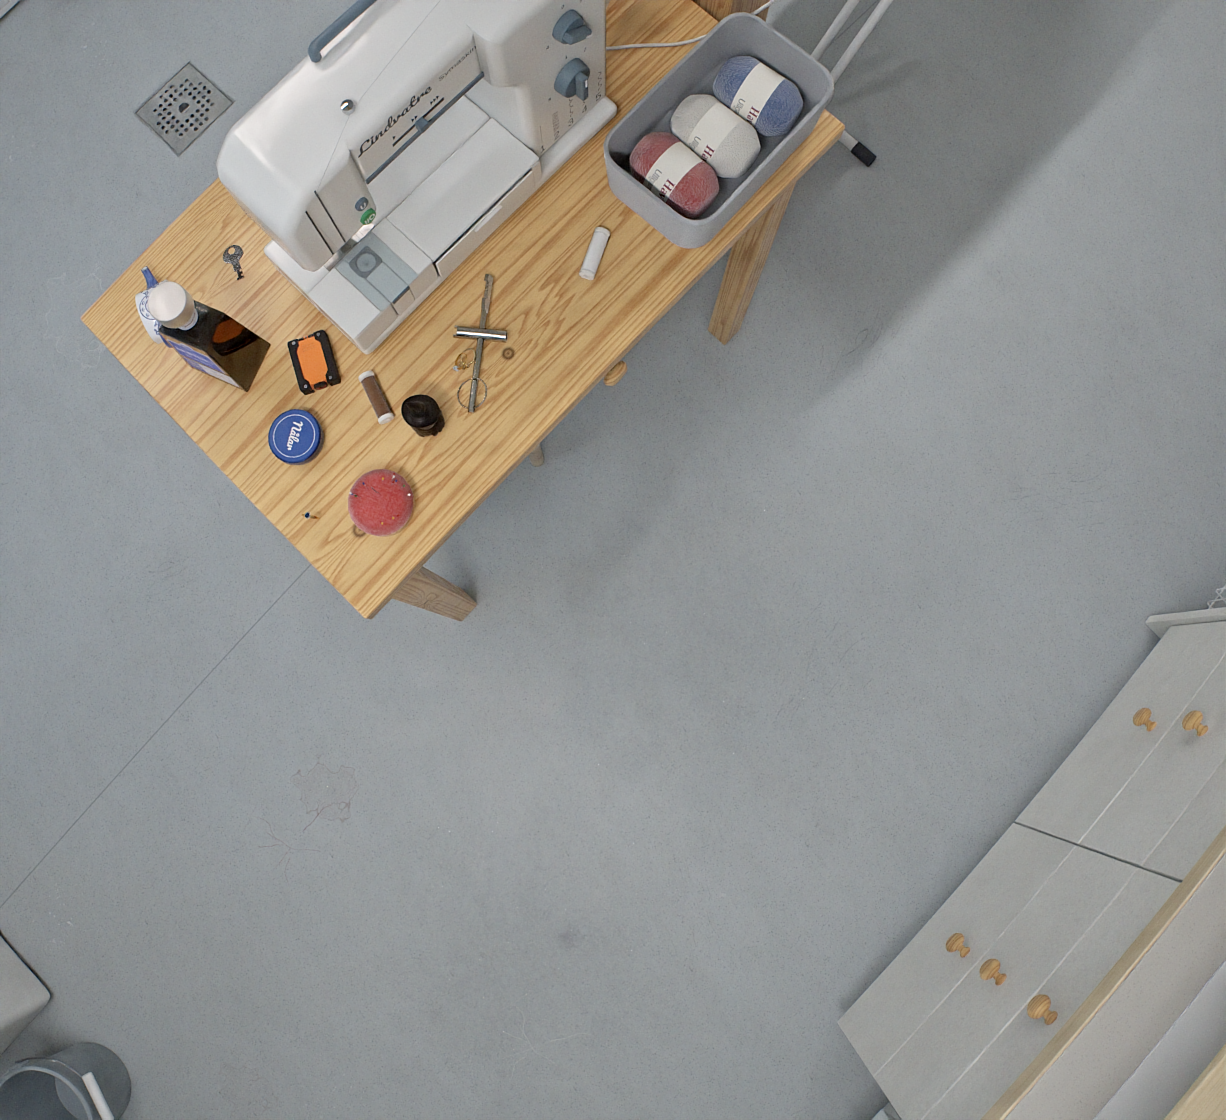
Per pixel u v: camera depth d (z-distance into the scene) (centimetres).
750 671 178.5
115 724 177.0
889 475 182.9
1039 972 124.3
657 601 180.0
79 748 176.4
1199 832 117.5
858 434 183.8
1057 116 192.2
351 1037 170.2
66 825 174.6
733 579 180.5
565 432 183.8
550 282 110.2
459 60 84.5
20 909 172.6
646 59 113.7
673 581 180.4
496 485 108.9
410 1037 170.3
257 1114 168.2
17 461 183.1
